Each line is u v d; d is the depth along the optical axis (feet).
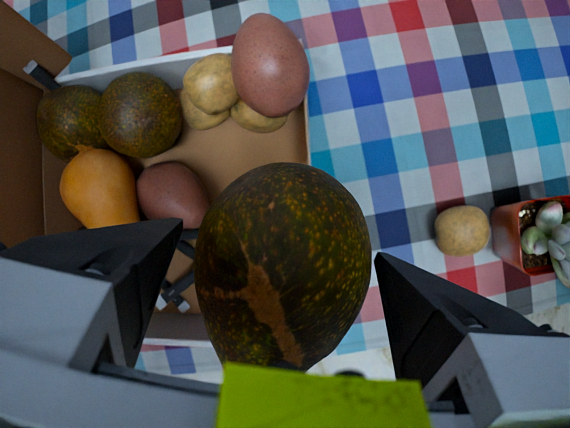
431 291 0.325
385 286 0.406
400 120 1.050
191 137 1.109
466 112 1.027
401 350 0.330
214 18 1.097
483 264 1.039
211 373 1.146
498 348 0.224
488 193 1.029
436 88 1.034
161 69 0.952
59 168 1.039
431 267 1.057
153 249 0.303
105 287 0.206
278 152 1.079
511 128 1.013
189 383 0.216
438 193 1.047
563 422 0.197
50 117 0.847
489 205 1.030
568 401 0.188
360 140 1.065
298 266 0.353
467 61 1.019
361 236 0.397
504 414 0.180
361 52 1.054
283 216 0.359
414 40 1.035
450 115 1.033
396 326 0.357
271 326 0.367
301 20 1.069
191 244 1.121
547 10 0.977
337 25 1.058
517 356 0.219
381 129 1.057
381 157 1.061
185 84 0.856
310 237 0.357
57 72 0.910
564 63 0.980
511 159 1.017
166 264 0.376
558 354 0.226
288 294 0.356
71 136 0.875
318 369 1.108
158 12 1.117
